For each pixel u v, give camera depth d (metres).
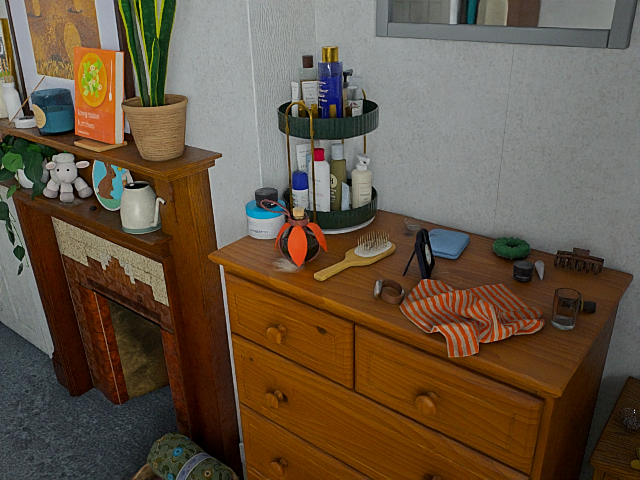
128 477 2.194
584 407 1.209
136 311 2.136
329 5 1.434
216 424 1.921
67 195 1.925
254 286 1.288
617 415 1.161
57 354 2.625
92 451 2.319
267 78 1.394
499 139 1.282
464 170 1.363
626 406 1.183
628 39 1.042
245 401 1.475
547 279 1.176
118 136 1.576
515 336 1.002
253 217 1.370
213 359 1.797
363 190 1.441
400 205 1.516
